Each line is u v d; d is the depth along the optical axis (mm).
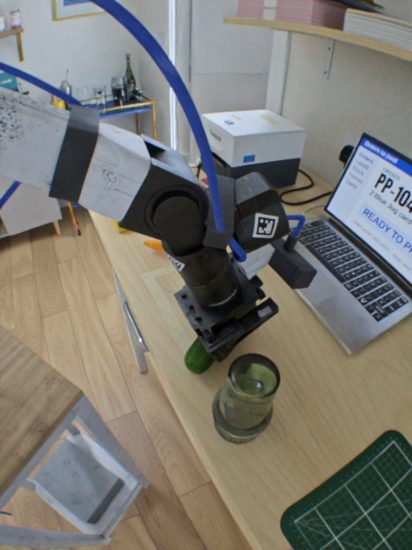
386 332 489
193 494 1030
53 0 1299
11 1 1165
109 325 1576
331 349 466
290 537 278
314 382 427
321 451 355
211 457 353
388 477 318
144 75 1873
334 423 382
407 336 482
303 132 712
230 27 1393
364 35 372
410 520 269
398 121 592
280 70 839
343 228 697
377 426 374
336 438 366
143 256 606
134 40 1764
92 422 472
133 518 950
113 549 855
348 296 528
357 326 482
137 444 1162
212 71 1547
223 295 342
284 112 924
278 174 773
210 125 726
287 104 897
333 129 779
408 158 508
